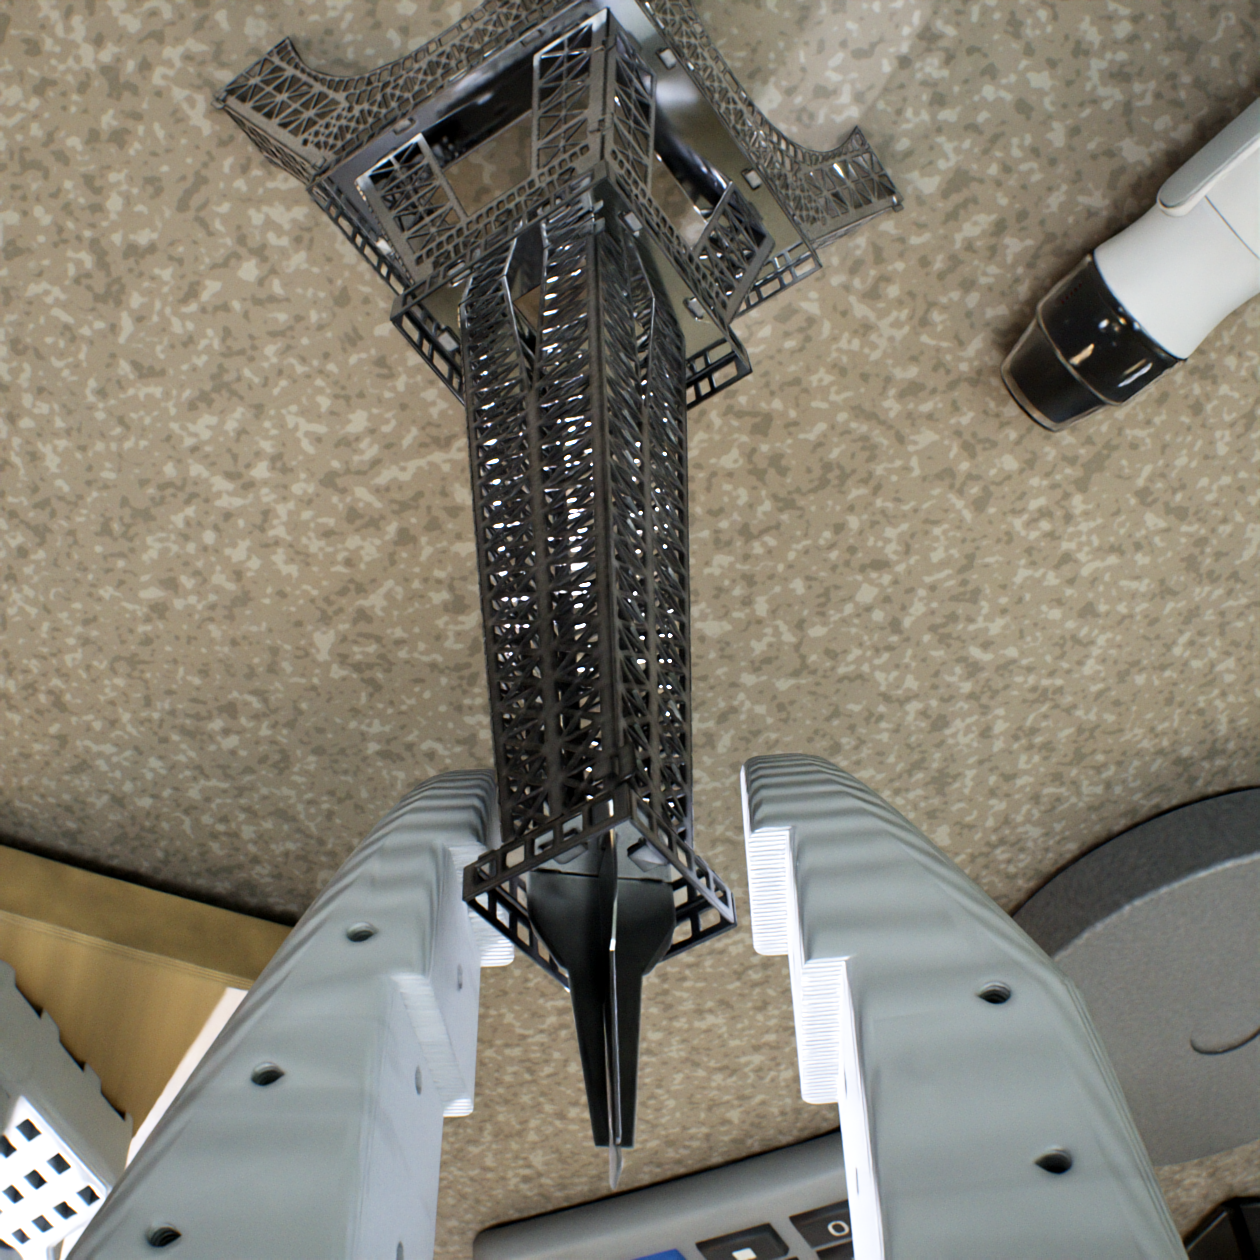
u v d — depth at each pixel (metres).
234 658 0.213
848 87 0.167
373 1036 0.069
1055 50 0.164
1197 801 0.242
